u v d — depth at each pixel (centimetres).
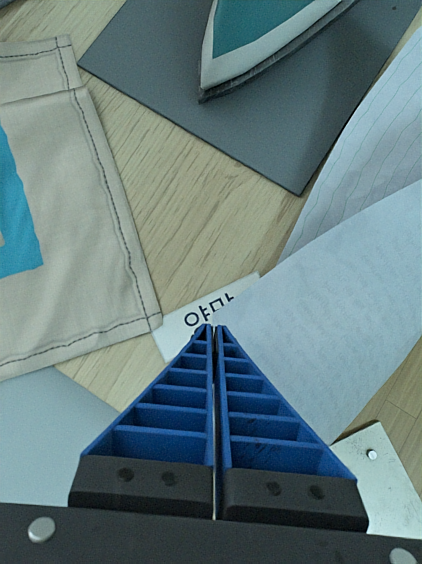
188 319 23.6
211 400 15.8
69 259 24.2
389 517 94.0
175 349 23.3
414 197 21.9
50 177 25.2
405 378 101.2
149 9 27.3
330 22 26.5
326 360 23.0
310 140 25.5
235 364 18.6
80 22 27.5
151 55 26.7
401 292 23.7
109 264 24.2
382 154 24.5
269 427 15.4
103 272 24.1
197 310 23.7
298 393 22.6
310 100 26.1
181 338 23.4
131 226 24.6
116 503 11.9
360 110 24.1
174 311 23.7
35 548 10.0
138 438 14.1
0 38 27.2
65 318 23.6
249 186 25.3
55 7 27.7
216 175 25.4
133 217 24.9
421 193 21.9
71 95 25.6
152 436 14.1
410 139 24.5
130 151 25.7
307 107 26.0
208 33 24.5
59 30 27.3
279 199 25.1
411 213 22.3
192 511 12.0
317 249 23.0
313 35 26.3
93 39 27.2
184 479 12.4
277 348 23.0
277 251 24.5
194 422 15.3
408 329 24.7
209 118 25.8
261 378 17.5
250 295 23.4
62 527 10.5
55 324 23.5
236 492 12.3
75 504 12.0
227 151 25.4
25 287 23.9
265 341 23.1
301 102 26.0
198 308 23.7
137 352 23.3
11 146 25.4
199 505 11.9
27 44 26.8
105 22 27.5
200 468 12.8
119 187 25.1
